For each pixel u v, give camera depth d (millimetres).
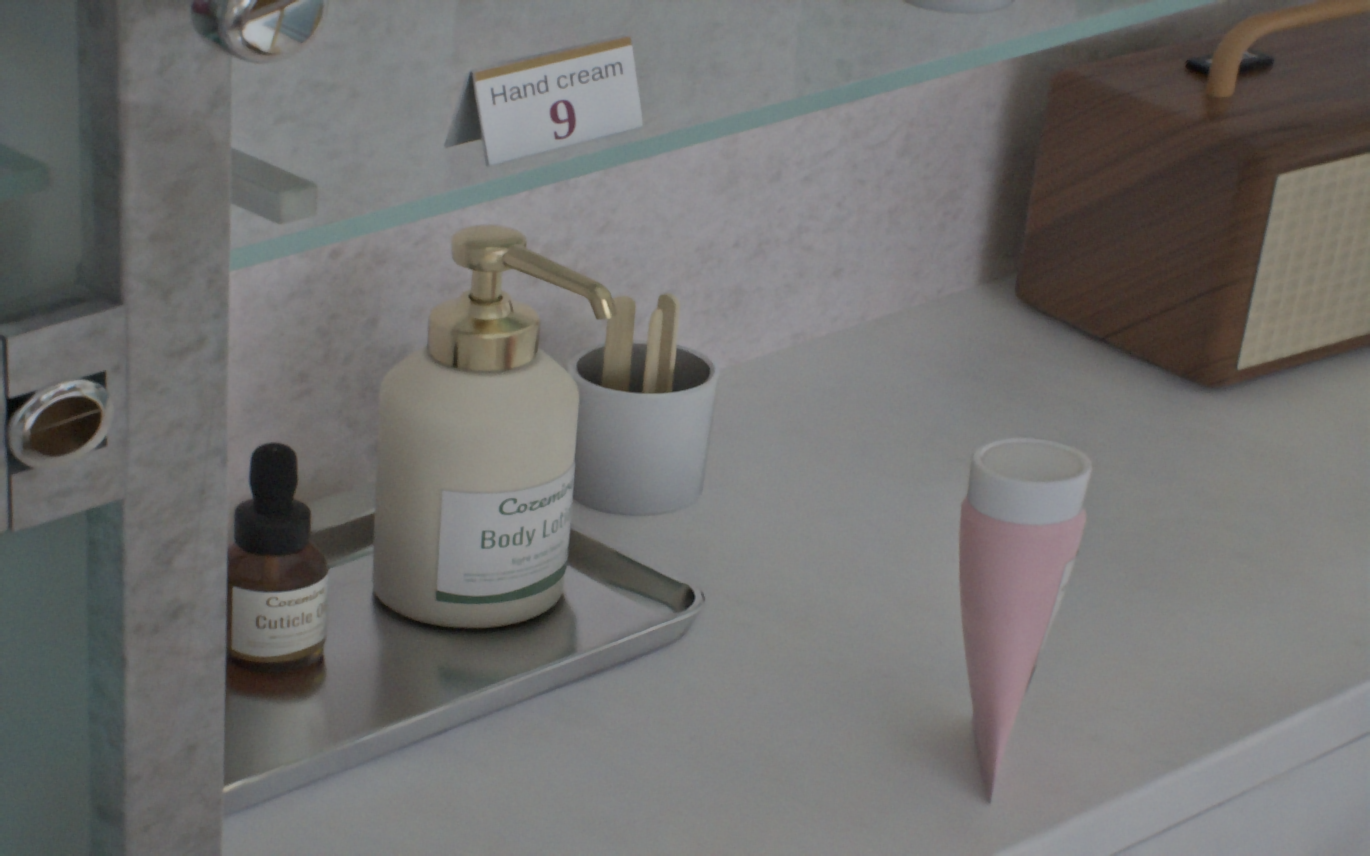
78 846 940
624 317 1255
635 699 1161
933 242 1442
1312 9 1378
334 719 1135
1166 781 1135
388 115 1202
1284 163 1332
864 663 1190
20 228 844
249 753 1115
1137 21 1067
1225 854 1196
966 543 1079
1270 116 1357
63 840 944
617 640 1164
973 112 1416
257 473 1122
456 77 1214
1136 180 1375
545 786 1111
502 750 1129
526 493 1160
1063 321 1438
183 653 862
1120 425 1364
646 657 1186
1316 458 1347
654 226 1322
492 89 918
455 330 1137
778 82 1328
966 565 1083
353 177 1206
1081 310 1423
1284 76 1397
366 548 1235
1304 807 1217
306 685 1153
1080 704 1173
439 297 1263
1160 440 1354
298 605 1142
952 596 1235
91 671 864
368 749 1108
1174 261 1374
